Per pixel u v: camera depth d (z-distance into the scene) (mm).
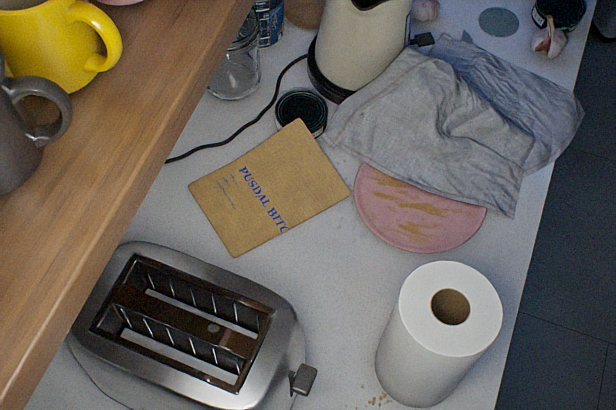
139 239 1054
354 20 1037
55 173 534
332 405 939
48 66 532
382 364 905
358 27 1043
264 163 1107
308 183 1092
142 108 564
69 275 494
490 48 1242
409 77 1072
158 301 803
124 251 834
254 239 1050
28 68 532
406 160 1106
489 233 1066
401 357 817
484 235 1064
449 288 779
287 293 1015
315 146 1104
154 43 597
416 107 1070
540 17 1248
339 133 1117
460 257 1046
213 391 755
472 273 788
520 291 1021
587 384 1878
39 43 510
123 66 585
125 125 556
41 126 524
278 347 780
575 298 1995
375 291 1018
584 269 2039
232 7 620
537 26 1266
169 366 806
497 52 1238
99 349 776
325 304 1007
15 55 520
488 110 1098
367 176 1101
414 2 1241
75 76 553
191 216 1074
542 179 1113
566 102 1184
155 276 849
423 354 763
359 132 1105
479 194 1081
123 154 543
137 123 557
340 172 1115
